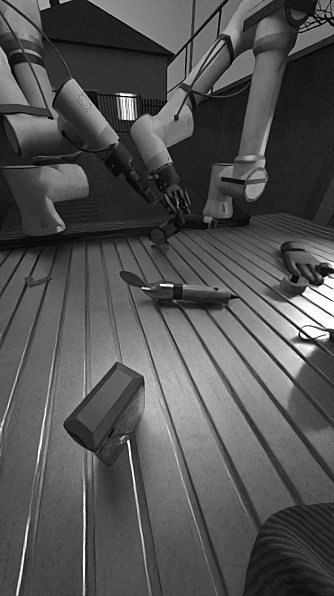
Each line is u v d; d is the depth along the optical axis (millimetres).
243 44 602
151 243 779
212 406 281
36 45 553
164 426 260
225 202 883
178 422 264
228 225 961
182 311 466
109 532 188
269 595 158
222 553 178
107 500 205
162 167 582
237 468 226
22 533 187
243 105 2489
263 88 581
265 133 648
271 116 625
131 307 459
